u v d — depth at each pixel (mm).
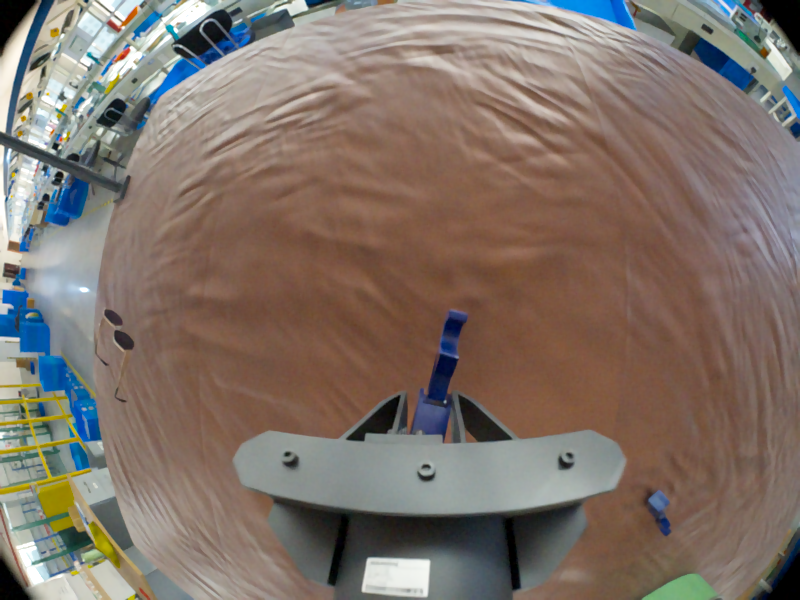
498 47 248
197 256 304
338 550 67
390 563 50
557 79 230
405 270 246
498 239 231
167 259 320
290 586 239
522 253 226
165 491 297
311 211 271
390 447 68
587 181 217
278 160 290
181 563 287
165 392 302
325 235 265
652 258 197
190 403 288
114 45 821
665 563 138
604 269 209
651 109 200
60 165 213
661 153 197
